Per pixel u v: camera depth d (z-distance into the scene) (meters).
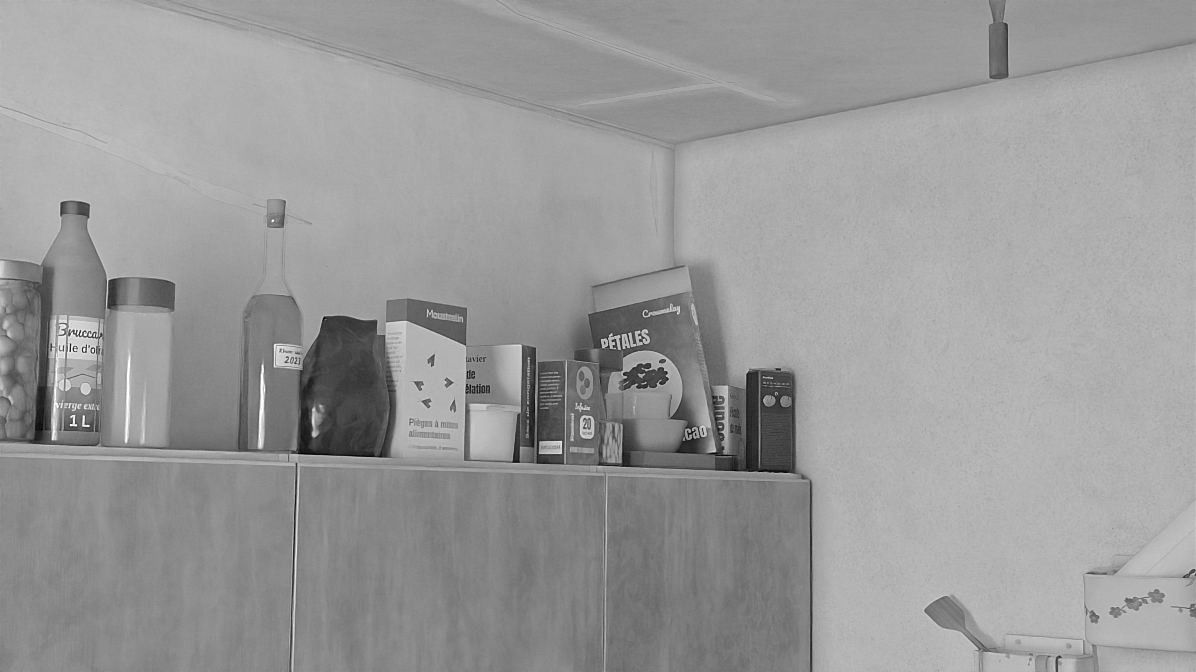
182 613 1.863
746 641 2.690
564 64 2.611
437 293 2.670
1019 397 2.606
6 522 1.705
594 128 2.999
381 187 2.591
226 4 2.316
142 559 1.827
